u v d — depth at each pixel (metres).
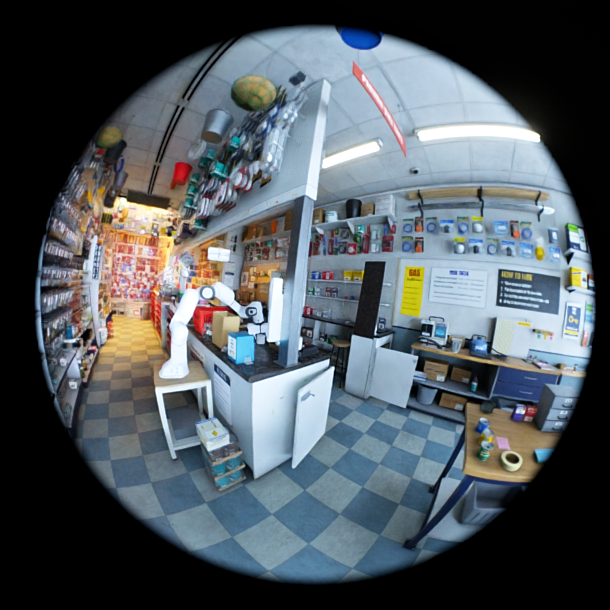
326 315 3.554
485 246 1.983
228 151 1.563
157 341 3.358
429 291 2.517
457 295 2.261
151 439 1.075
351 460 1.320
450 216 2.271
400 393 2.065
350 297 3.228
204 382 1.166
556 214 1.176
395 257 2.840
